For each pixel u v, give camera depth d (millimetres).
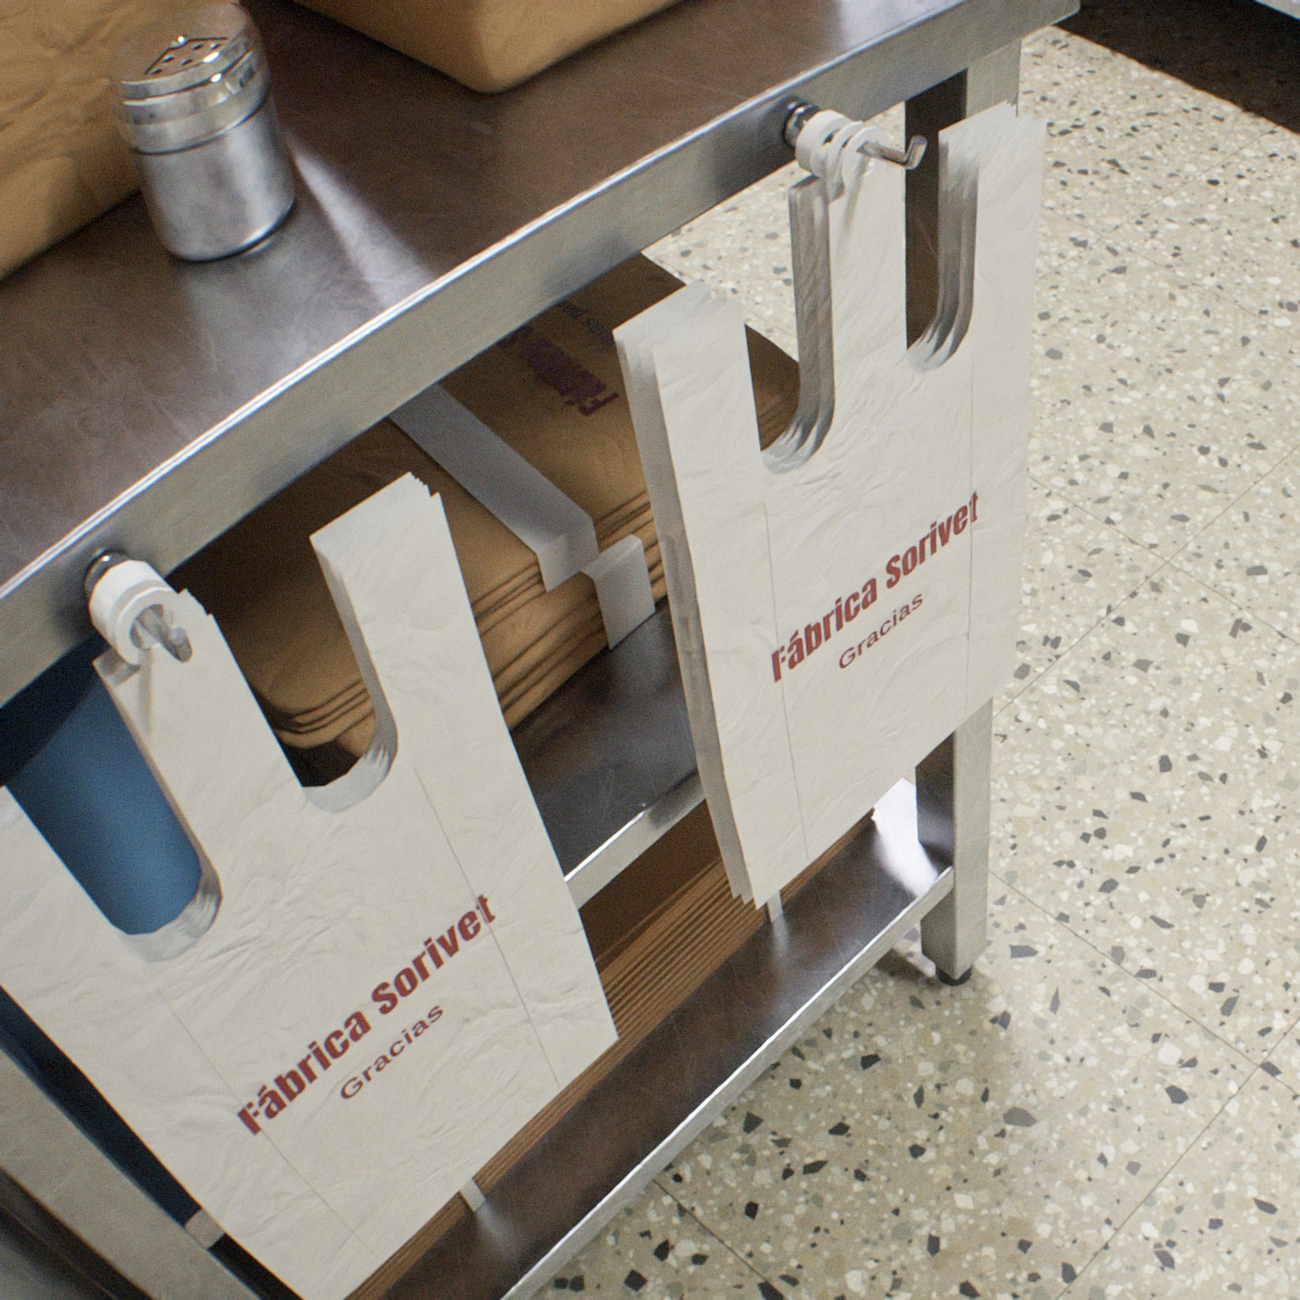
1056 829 1499
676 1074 1118
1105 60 2284
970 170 684
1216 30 2364
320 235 536
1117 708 1583
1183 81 2262
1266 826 1517
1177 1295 1257
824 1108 1327
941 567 853
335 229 538
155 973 535
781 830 872
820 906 1204
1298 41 2364
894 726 912
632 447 876
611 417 889
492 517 840
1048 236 2010
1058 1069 1363
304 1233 696
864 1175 1296
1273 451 1806
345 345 502
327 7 620
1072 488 1749
